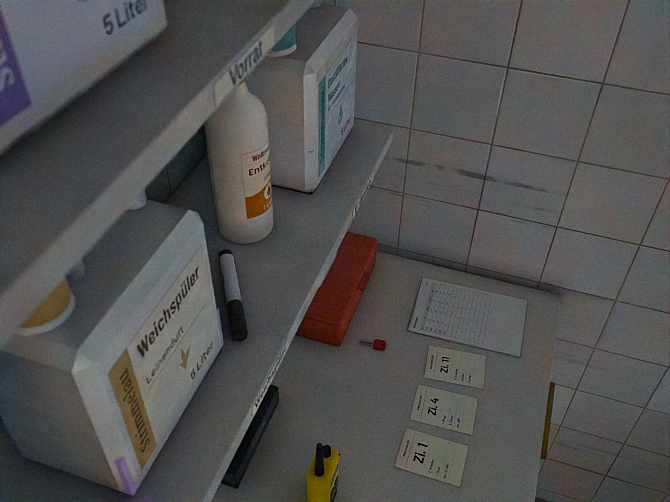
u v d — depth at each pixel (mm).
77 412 514
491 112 1160
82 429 531
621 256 1265
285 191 928
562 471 1760
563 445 1689
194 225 588
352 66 946
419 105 1197
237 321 729
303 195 922
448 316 1294
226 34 474
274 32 502
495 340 1252
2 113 339
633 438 1586
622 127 1101
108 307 504
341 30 874
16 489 603
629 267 1275
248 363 710
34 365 486
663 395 1463
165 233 566
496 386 1180
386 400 1155
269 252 837
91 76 397
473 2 1048
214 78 429
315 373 1194
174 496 600
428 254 1420
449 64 1128
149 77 427
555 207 1242
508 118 1157
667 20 974
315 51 815
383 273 1382
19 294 297
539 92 1108
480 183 1262
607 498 1773
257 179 784
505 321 1287
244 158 756
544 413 1141
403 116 1222
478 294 1338
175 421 640
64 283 488
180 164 957
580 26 1019
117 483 581
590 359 1465
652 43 1001
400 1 1085
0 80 333
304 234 863
